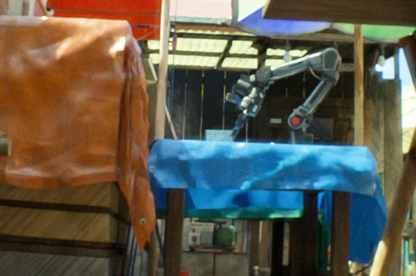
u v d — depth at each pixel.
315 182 2.558
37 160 2.538
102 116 2.578
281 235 4.076
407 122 9.509
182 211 2.641
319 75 6.339
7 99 2.596
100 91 2.608
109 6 5.381
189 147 2.629
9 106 2.591
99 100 2.597
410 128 9.480
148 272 4.289
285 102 6.202
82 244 2.554
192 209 3.462
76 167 2.526
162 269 2.566
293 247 3.491
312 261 3.147
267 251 5.940
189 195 3.387
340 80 6.325
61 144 2.558
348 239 2.604
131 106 2.605
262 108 6.191
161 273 2.562
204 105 6.280
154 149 2.631
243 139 6.197
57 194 2.591
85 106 2.586
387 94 6.285
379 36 4.893
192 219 6.021
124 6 5.370
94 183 2.601
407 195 1.362
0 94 2.595
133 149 2.546
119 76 2.632
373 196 2.536
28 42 2.694
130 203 2.459
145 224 2.432
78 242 2.556
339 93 6.294
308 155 2.606
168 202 2.652
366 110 6.174
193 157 2.609
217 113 6.260
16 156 2.532
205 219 5.520
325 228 3.415
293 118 2.874
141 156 2.518
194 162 2.599
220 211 3.442
